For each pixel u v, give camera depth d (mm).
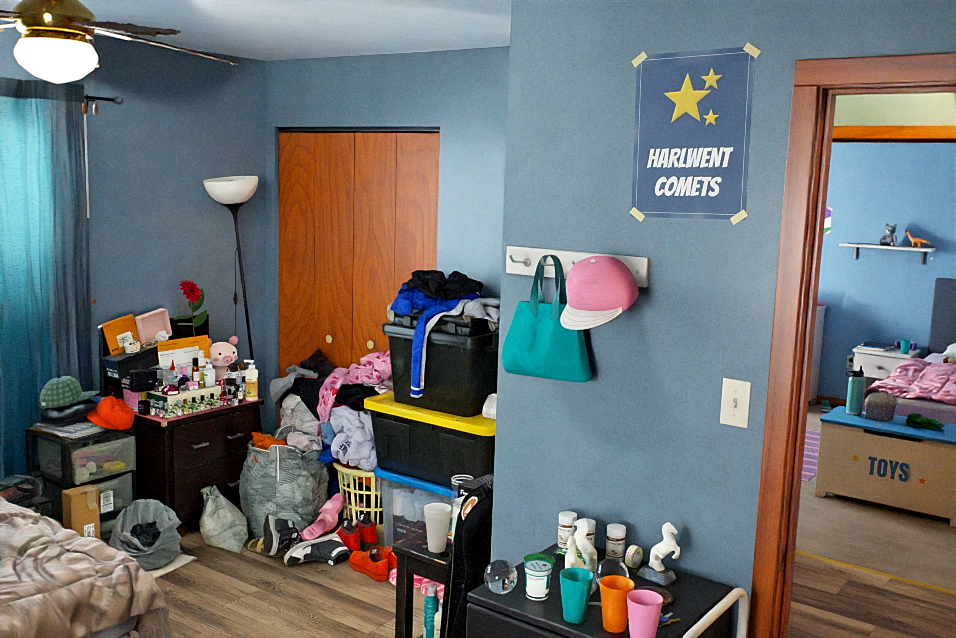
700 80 2252
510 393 2679
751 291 2235
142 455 4612
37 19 2621
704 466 2353
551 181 2525
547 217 2544
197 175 5143
